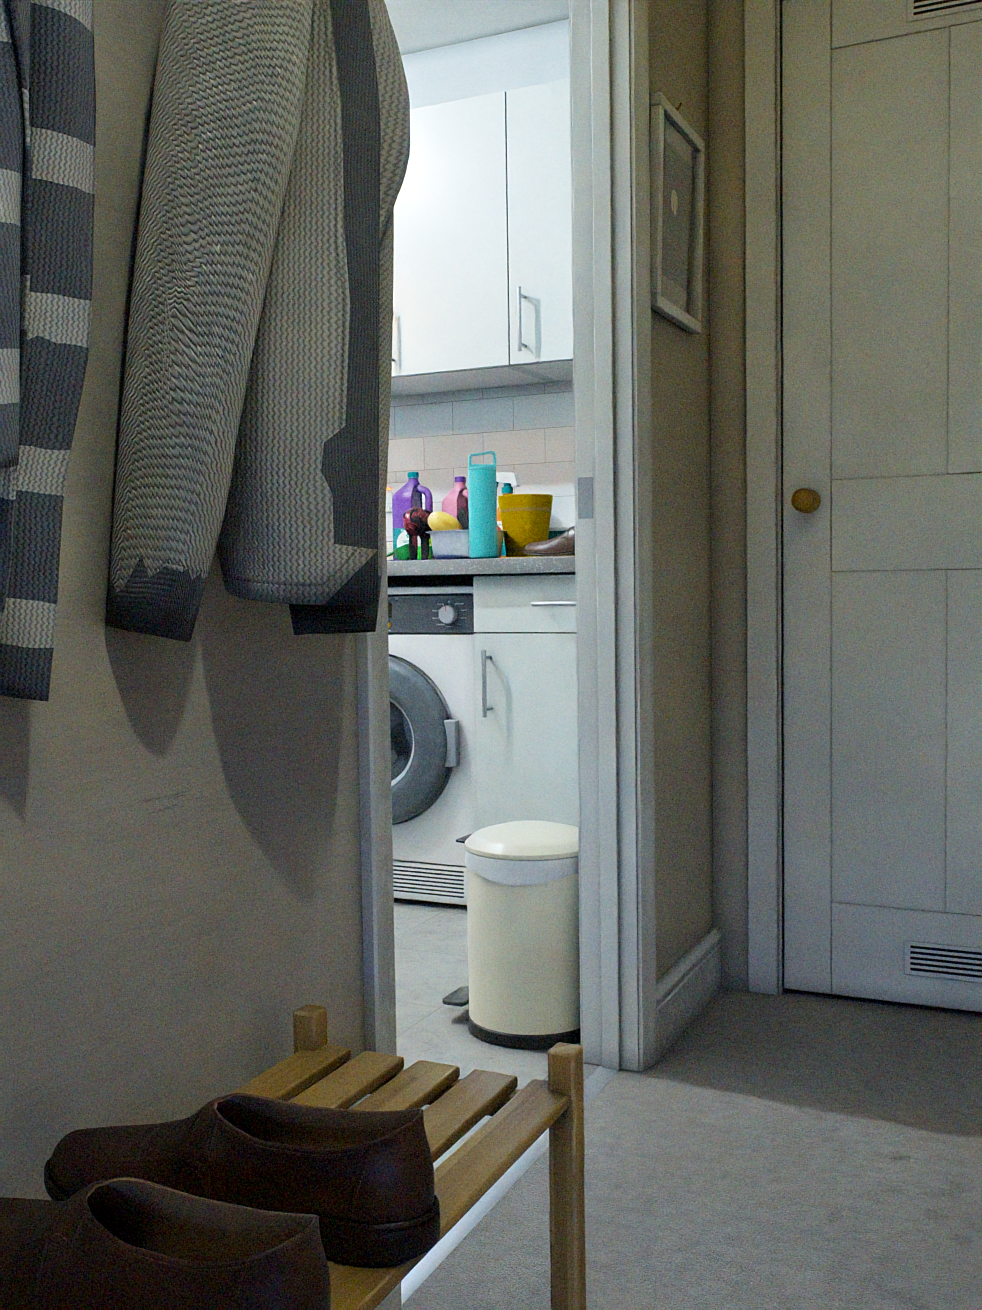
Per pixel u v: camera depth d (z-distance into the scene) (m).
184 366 0.929
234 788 1.123
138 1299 0.665
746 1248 1.592
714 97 2.524
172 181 0.933
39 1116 0.915
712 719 2.598
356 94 0.973
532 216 3.310
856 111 2.414
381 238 1.062
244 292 0.918
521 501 3.334
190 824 1.068
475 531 3.132
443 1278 1.534
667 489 2.299
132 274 0.996
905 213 2.387
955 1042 2.289
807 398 2.480
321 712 1.252
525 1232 1.640
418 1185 0.776
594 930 2.194
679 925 2.397
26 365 0.808
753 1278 1.523
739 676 2.569
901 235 2.392
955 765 2.402
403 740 3.773
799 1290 1.496
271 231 0.921
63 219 0.802
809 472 2.487
